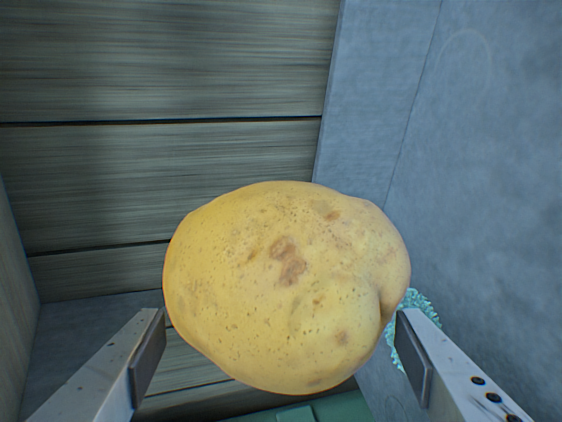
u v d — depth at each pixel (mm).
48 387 416
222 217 134
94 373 115
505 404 104
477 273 391
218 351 129
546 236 319
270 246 123
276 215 129
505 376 369
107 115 400
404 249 143
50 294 497
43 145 399
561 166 303
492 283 374
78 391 108
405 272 140
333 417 682
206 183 472
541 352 331
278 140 467
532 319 337
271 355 121
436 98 426
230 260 125
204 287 127
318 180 484
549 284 320
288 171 494
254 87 425
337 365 124
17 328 408
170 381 651
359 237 130
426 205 455
